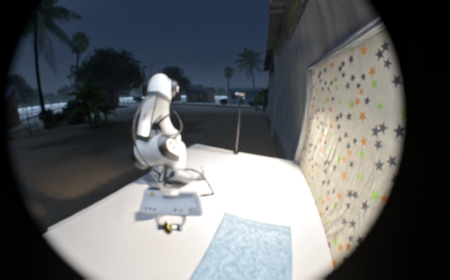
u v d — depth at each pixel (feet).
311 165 1.955
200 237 1.139
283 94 8.360
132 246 0.812
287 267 0.471
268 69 21.643
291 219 1.182
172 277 0.526
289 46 5.688
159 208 0.827
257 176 2.553
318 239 0.636
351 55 0.772
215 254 0.866
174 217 1.474
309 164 2.066
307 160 2.226
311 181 1.742
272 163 3.054
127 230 1.035
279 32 7.747
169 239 1.061
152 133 2.168
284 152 6.322
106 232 0.860
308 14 2.365
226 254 0.855
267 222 1.264
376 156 0.376
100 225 0.924
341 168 0.944
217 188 2.247
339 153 1.081
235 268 0.645
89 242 0.575
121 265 0.494
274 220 1.270
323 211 0.968
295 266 0.440
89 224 0.841
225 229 1.263
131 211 1.412
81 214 0.928
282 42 7.429
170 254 0.833
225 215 1.536
